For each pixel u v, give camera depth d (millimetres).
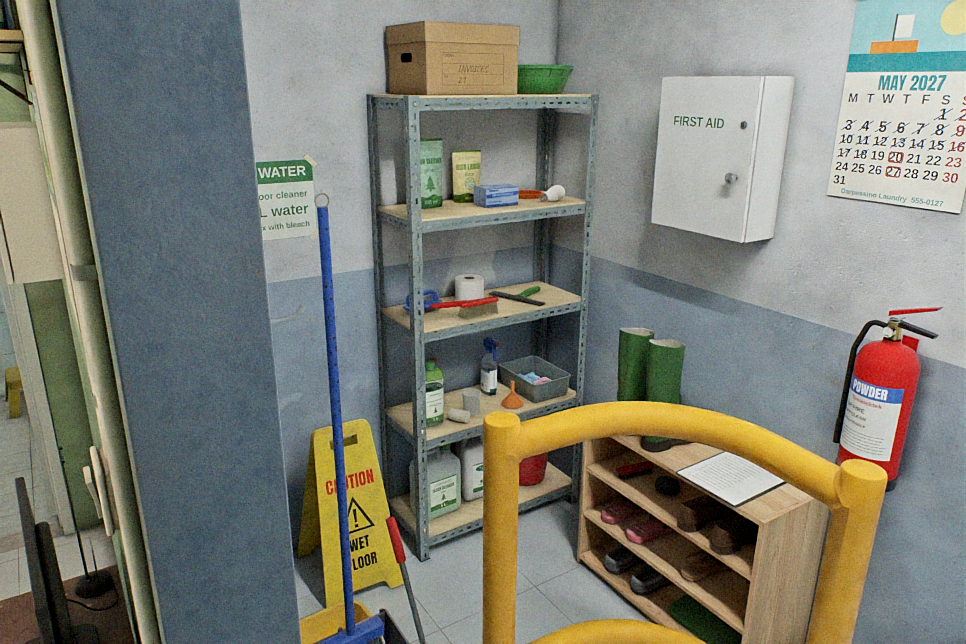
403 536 2861
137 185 555
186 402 622
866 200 1857
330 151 2412
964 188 1654
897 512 1928
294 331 2518
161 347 598
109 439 689
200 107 564
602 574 2583
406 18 2431
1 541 2819
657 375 2193
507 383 2990
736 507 1987
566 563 2705
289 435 2619
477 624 2399
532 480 3027
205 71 559
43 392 2670
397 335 2756
